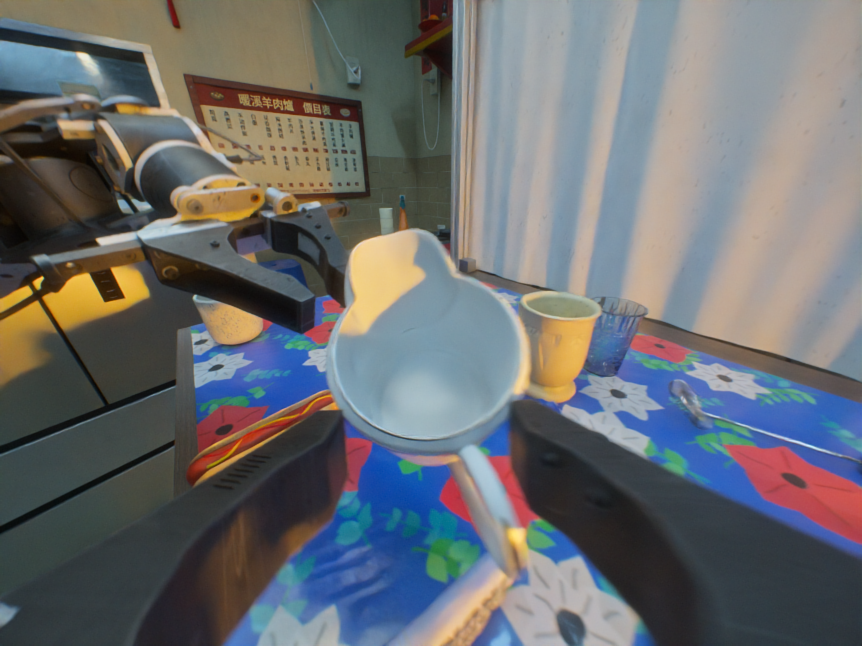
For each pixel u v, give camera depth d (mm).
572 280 680
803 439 308
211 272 175
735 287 471
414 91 2073
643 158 513
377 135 2019
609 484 62
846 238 380
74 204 211
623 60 507
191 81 1394
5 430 729
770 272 439
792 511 242
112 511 936
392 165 2155
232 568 59
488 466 86
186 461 292
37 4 1107
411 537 227
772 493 256
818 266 404
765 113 400
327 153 1858
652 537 53
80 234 211
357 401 140
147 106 216
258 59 1528
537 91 632
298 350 483
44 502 814
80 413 822
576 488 72
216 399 375
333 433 91
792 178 400
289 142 1718
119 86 3352
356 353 147
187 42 1363
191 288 163
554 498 79
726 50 415
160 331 910
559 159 640
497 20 655
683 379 402
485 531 110
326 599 194
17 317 698
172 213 180
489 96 725
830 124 367
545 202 692
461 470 139
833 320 404
